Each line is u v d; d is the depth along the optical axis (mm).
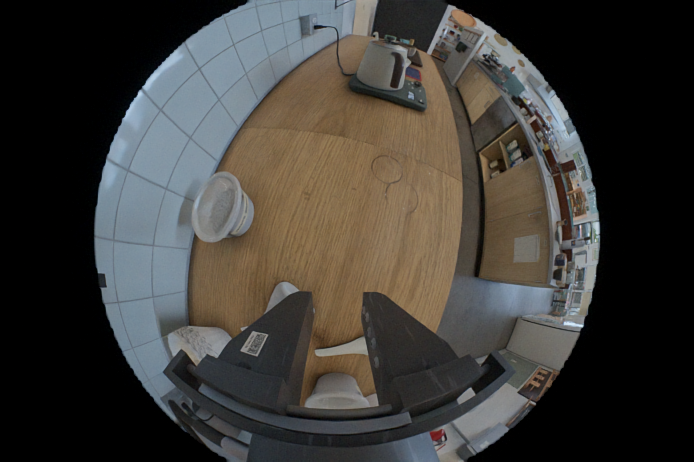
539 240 489
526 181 620
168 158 122
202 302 238
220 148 255
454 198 293
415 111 319
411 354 50
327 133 293
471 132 1444
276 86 311
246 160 278
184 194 196
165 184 136
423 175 294
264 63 201
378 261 270
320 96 308
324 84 316
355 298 261
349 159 288
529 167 556
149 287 110
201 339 147
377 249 272
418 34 529
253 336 55
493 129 950
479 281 1209
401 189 287
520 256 667
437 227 283
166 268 167
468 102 1309
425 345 54
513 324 1175
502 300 1203
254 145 283
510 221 827
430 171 296
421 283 269
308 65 333
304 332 73
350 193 280
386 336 63
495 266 928
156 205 125
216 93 148
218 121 205
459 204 293
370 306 89
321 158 285
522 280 594
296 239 266
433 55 1756
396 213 281
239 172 274
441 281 272
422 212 284
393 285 267
